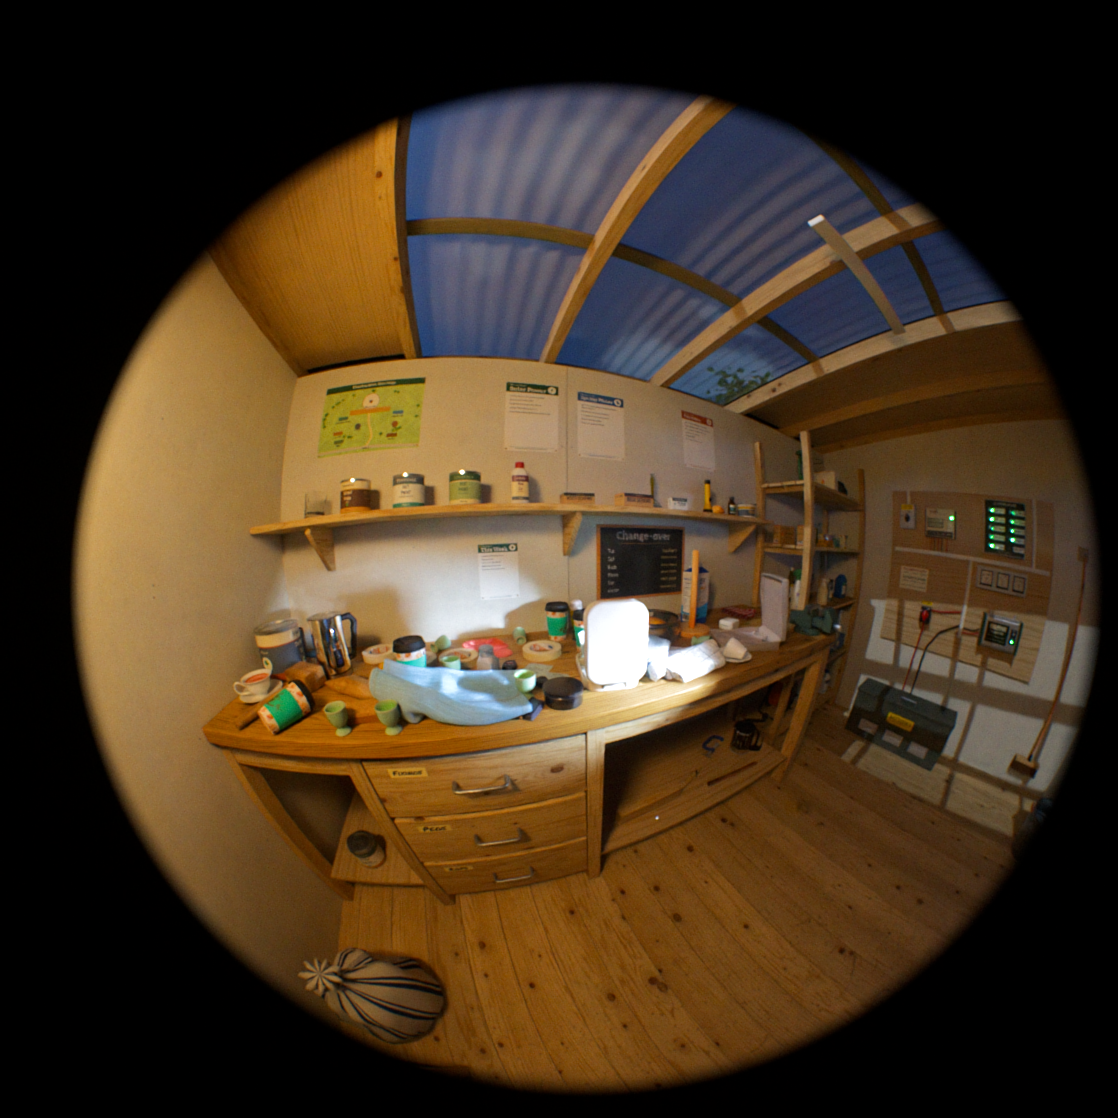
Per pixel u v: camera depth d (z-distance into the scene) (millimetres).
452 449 915
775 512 1550
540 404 991
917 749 863
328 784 742
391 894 545
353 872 486
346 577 848
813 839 740
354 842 549
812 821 838
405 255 344
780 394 1069
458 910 566
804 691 1087
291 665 574
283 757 369
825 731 1457
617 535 1189
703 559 1385
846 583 1581
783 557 1641
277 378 480
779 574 1649
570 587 1164
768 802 1040
